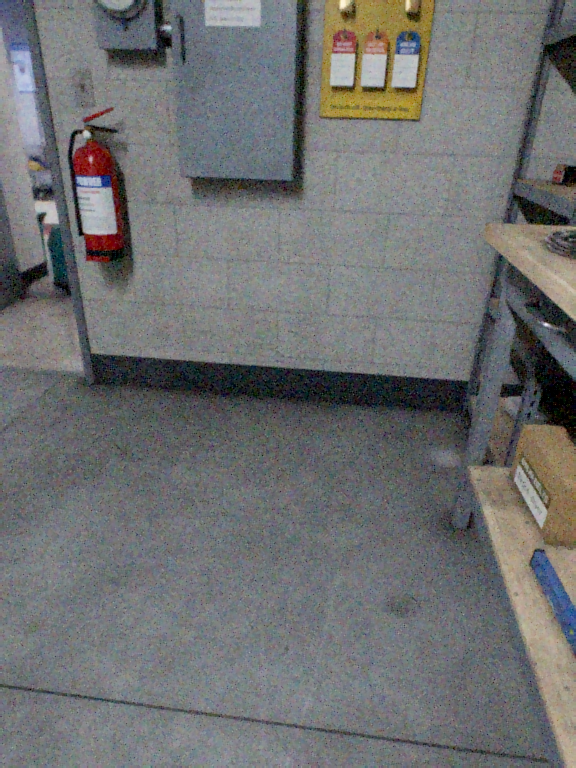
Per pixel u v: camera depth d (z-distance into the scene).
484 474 1.429
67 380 2.392
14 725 1.046
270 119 1.672
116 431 2.020
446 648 1.223
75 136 1.893
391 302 2.039
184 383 2.320
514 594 1.067
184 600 1.325
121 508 1.627
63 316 3.137
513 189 1.751
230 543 1.506
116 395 2.277
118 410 2.163
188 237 2.015
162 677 1.143
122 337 2.250
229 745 1.023
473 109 1.708
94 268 2.120
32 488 1.703
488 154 1.763
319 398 2.274
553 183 1.661
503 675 1.167
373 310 2.062
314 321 2.113
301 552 1.482
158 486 1.728
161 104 1.811
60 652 1.189
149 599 1.325
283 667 1.171
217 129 1.704
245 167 1.748
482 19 1.596
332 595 1.351
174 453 1.899
